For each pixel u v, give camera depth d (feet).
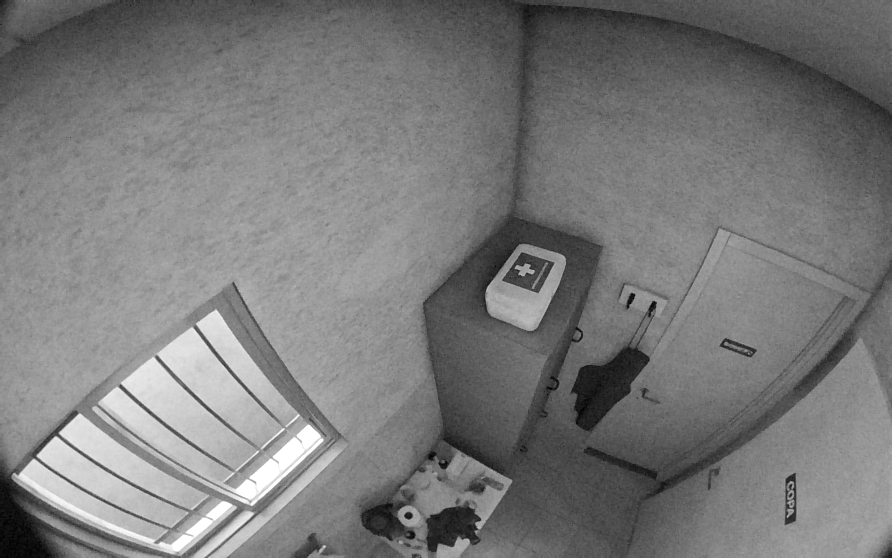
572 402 5.872
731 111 2.272
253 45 1.055
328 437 2.560
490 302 2.797
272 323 1.646
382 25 1.624
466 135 2.825
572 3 2.458
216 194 1.167
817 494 1.063
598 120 3.188
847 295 1.911
